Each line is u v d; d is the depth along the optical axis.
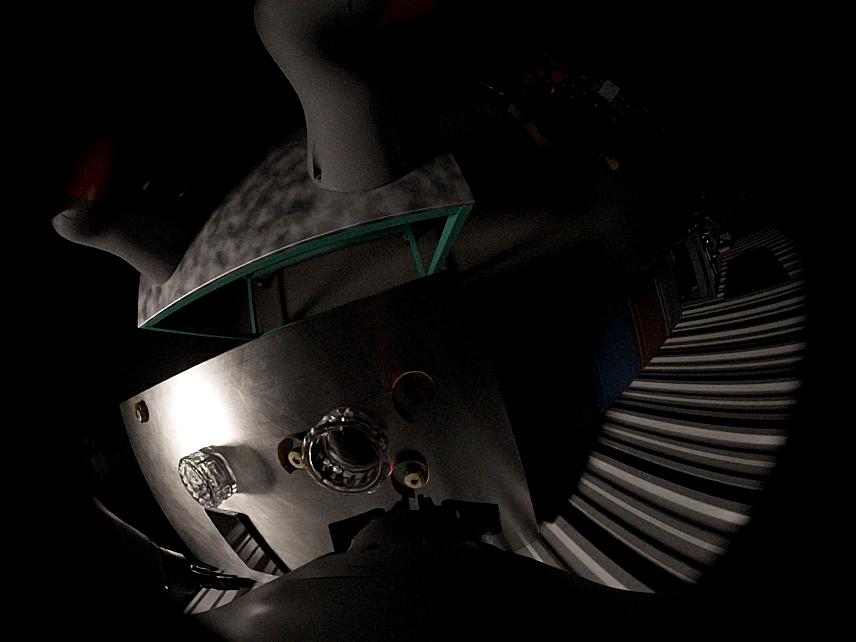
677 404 0.413
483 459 0.332
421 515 0.079
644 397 0.606
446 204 0.389
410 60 1.833
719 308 0.550
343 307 0.349
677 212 2.151
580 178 1.671
